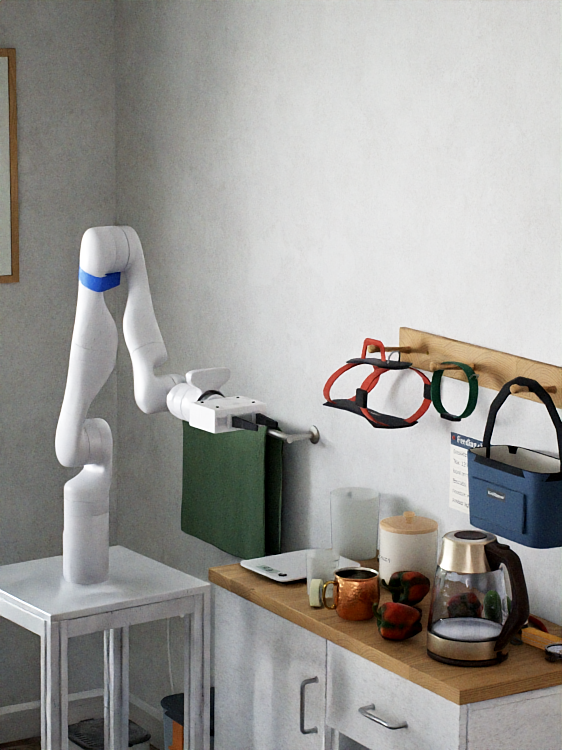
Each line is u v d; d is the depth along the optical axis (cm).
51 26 571.3
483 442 441.4
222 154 538.4
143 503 591.4
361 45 482.2
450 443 466.5
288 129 511.1
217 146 540.1
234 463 528.1
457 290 459.5
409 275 474.0
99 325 431.7
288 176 513.0
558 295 430.9
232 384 544.3
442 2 455.3
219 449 533.4
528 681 406.0
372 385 482.8
